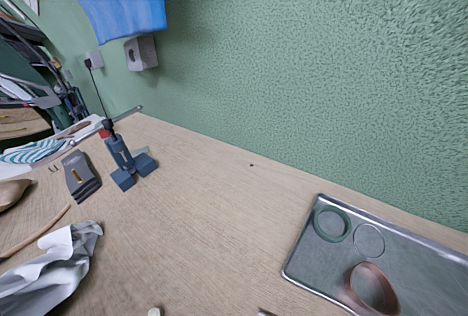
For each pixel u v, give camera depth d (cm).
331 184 28.0
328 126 23.9
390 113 16.9
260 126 31.8
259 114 30.3
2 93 151.6
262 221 23.3
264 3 18.1
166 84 41.0
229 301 15.2
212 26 24.6
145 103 53.6
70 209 24.2
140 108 27.1
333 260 17.5
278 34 20.2
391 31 12.5
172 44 31.8
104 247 19.4
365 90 17.7
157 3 15.5
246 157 35.1
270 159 34.2
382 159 20.8
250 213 24.5
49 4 57.6
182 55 32.2
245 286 16.5
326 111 22.9
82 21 49.3
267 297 15.3
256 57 24.2
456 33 11.3
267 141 32.9
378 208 22.6
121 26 23.3
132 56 36.0
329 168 27.8
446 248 15.6
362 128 20.7
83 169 30.2
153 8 15.9
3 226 21.7
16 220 22.4
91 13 26.3
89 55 51.8
